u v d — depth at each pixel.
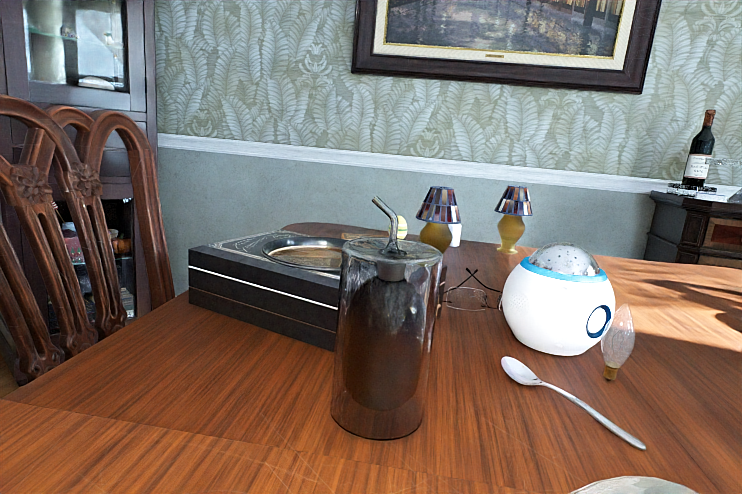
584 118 1.934
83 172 0.755
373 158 2.083
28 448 0.301
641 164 1.942
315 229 1.058
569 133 1.956
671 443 0.367
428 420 0.369
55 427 0.323
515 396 0.417
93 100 1.657
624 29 1.821
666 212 1.846
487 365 0.471
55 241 0.692
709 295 0.801
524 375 0.452
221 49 2.084
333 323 0.464
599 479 0.319
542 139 1.976
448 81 1.978
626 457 0.345
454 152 2.039
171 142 2.205
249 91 2.108
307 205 2.188
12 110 0.658
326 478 0.297
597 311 0.481
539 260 0.509
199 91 2.141
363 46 1.957
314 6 1.988
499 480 0.309
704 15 1.793
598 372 0.478
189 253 0.548
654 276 0.901
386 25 1.945
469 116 1.997
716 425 0.399
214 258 0.529
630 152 1.938
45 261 0.667
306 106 2.087
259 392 0.387
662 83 1.865
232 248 0.548
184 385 0.388
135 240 1.872
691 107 1.869
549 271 0.491
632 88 1.843
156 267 0.890
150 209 0.885
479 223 2.093
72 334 0.697
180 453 0.308
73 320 0.698
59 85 1.575
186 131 2.192
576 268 0.487
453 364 0.467
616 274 0.890
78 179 0.745
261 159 2.171
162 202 2.291
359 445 0.332
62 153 0.729
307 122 2.102
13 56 1.471
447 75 1.930
